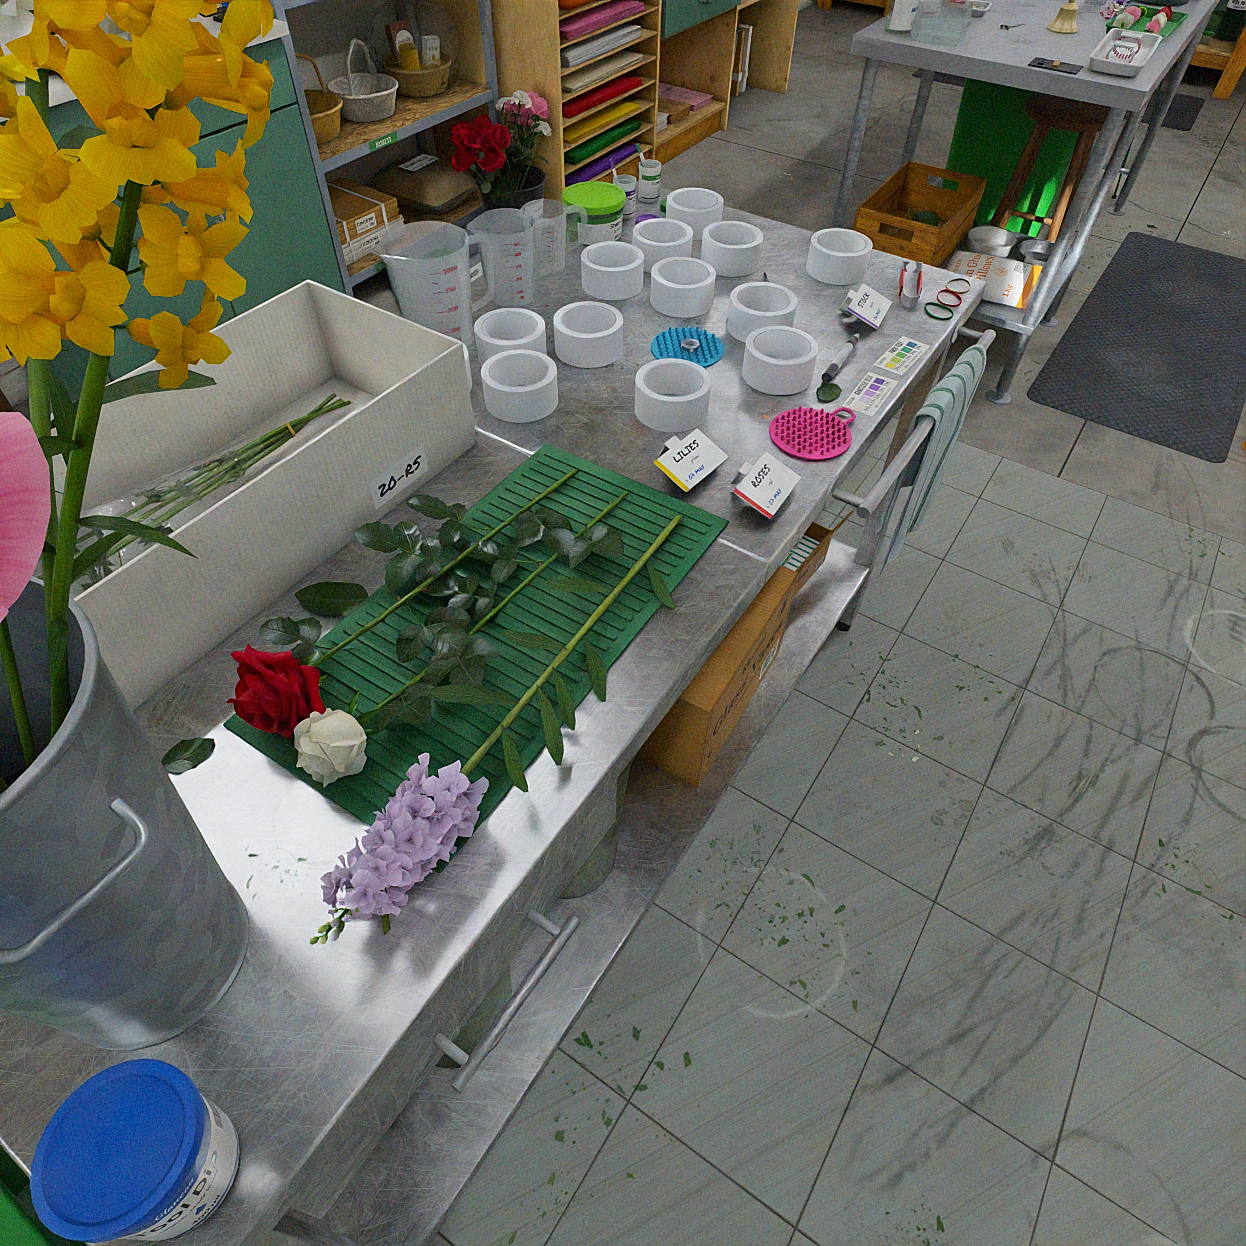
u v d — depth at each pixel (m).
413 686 0.785
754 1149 1.321
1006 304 2.553
